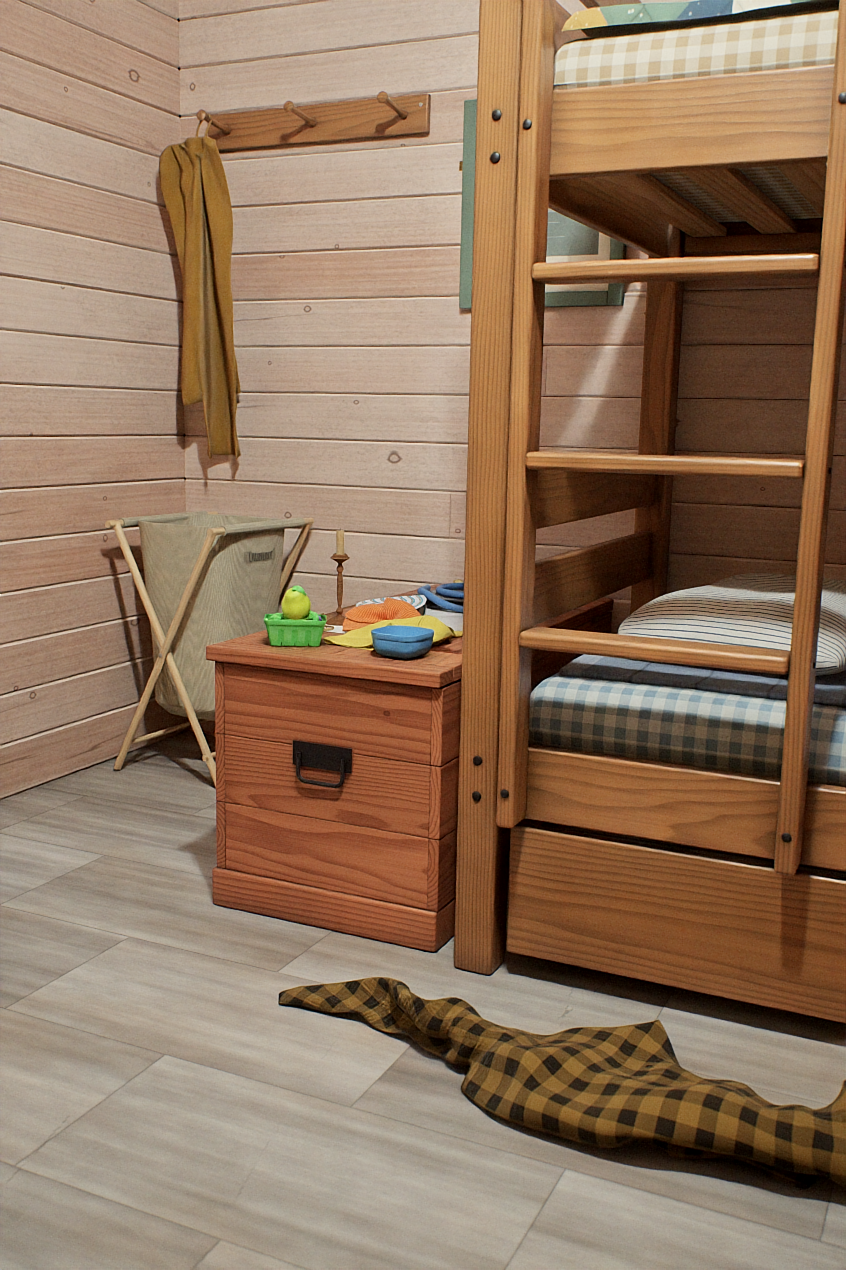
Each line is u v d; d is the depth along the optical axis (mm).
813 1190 1509
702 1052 1834
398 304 3120
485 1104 1662
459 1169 1537
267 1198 1472
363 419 3211
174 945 2164
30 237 2853
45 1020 1889
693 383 2839
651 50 1780
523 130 1765
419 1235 1411
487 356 1898
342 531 2477
